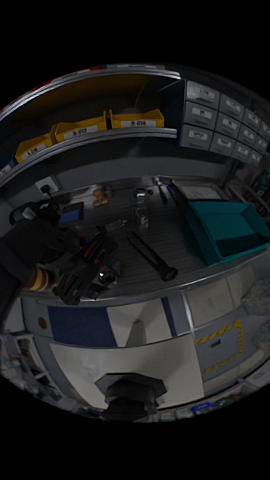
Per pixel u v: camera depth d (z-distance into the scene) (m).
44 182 0.306
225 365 0.416
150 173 0.429
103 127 0.122
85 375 0.110
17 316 0.648
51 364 0.423
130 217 0.394
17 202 0.342
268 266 1.074
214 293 1.004
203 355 0.606
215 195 0.466
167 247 0.332
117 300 1.021
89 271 0.165
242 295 0.937
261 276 1.017
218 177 0.464
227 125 0.108
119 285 0.278
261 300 0.609
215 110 0.074
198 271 0.291
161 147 0.313
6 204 0.305
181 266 0.301
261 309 0.593
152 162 0.377
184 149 0.321
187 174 0.449
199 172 0.437
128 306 0.977
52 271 0.294
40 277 0.230
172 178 0.467
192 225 0.353
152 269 0.299
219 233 0.349
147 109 0.154
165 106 0.125
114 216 0.399
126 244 0.340
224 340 0.670
